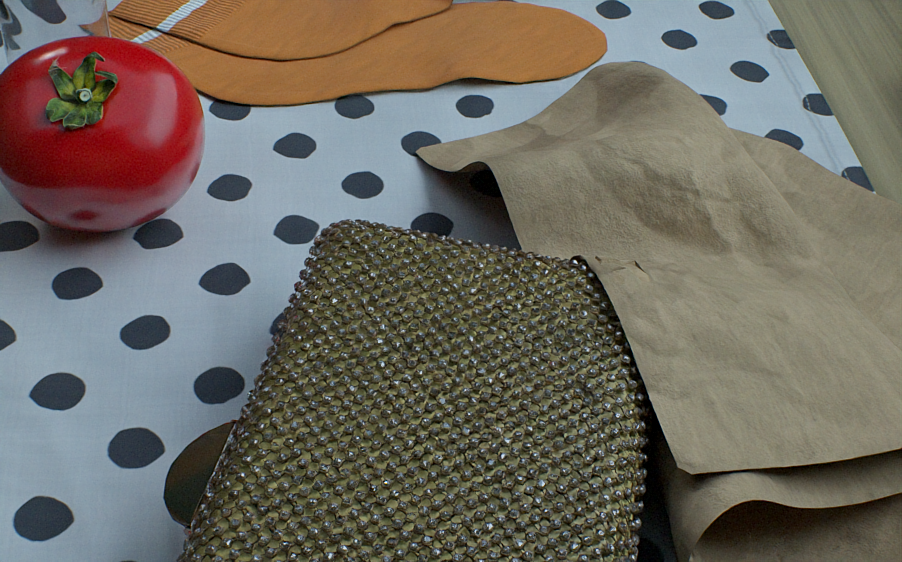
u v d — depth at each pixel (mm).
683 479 349
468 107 518
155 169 420
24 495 369
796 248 433
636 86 482
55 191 414
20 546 357
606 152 436
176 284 435
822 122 527
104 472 377
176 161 425
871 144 519
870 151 516
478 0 577
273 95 512
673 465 356
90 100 418
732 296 393
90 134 412
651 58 552
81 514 366
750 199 437
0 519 363
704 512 336
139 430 389
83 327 418
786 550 370
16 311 421
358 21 544
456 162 472
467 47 540
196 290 433
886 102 542
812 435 355
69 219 424
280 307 430
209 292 433
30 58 425
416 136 502
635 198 432
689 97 467
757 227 435
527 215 427
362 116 509
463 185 482
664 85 474
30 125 412
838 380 371
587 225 429
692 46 561
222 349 415
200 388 402
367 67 527
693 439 344
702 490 342
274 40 535
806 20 584
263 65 525
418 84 523
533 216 427
